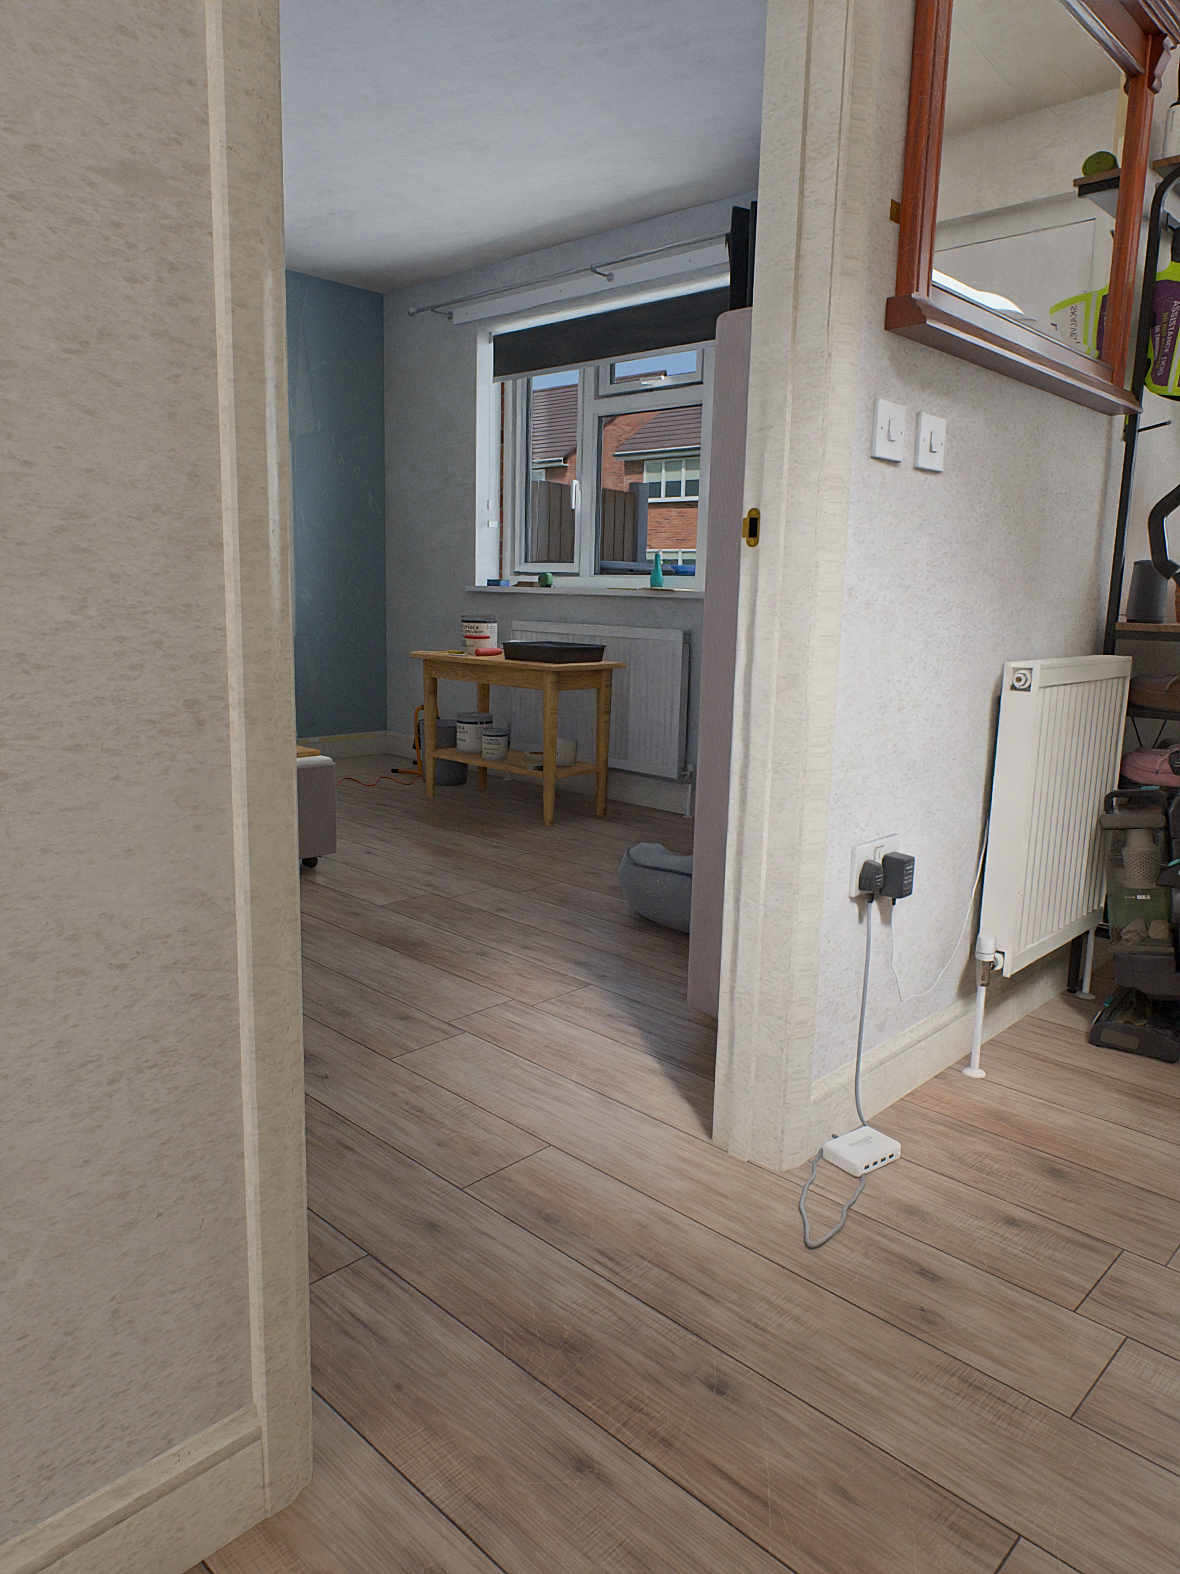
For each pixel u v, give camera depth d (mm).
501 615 5089
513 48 2920
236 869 948
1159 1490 1115
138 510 846
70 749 834
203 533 887
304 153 3675
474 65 3021
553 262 4614
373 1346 1296
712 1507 1080
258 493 897
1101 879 2384
